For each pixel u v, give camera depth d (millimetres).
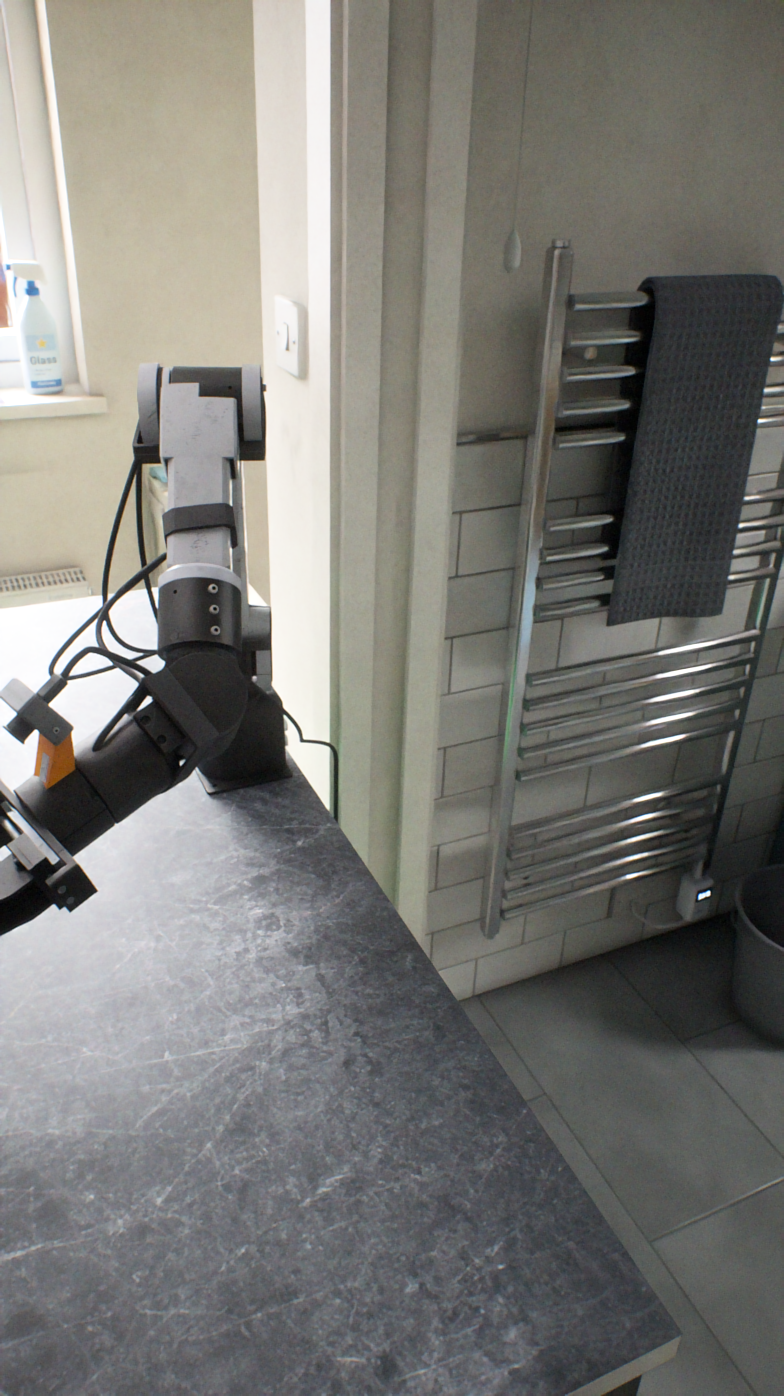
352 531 1247
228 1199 641
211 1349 564
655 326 1324
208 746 661
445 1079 727
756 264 1493
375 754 1442
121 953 825
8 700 612
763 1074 1865
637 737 1851
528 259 1341
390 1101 709
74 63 1902
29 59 1969
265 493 2459
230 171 2098
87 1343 564
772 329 1400
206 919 862
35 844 607
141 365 768
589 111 1282
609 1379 564
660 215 1391
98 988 791
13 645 1286
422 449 1234
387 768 1463
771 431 1644
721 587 1564
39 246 2123
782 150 1423
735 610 1803
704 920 2222
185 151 2046
